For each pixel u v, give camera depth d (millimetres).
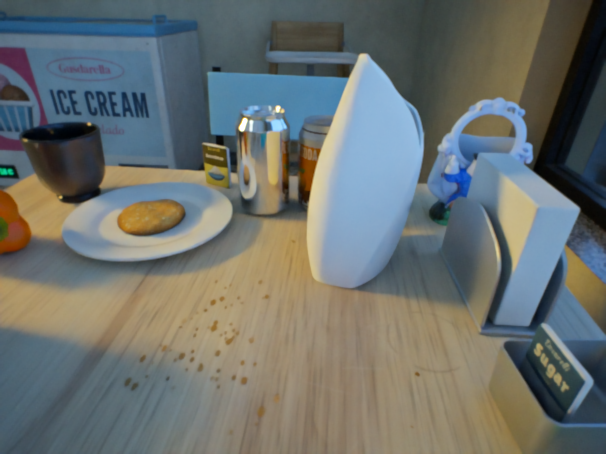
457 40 1589
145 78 1797
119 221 439
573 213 266
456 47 1597
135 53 1744
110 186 560
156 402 259
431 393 270
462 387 275
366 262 352
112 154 2002
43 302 343
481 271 322
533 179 308
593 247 798
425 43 2094
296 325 324
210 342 306
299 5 2191
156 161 2007
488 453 234
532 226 273
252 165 449
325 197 323
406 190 339
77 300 346
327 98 917
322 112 931
